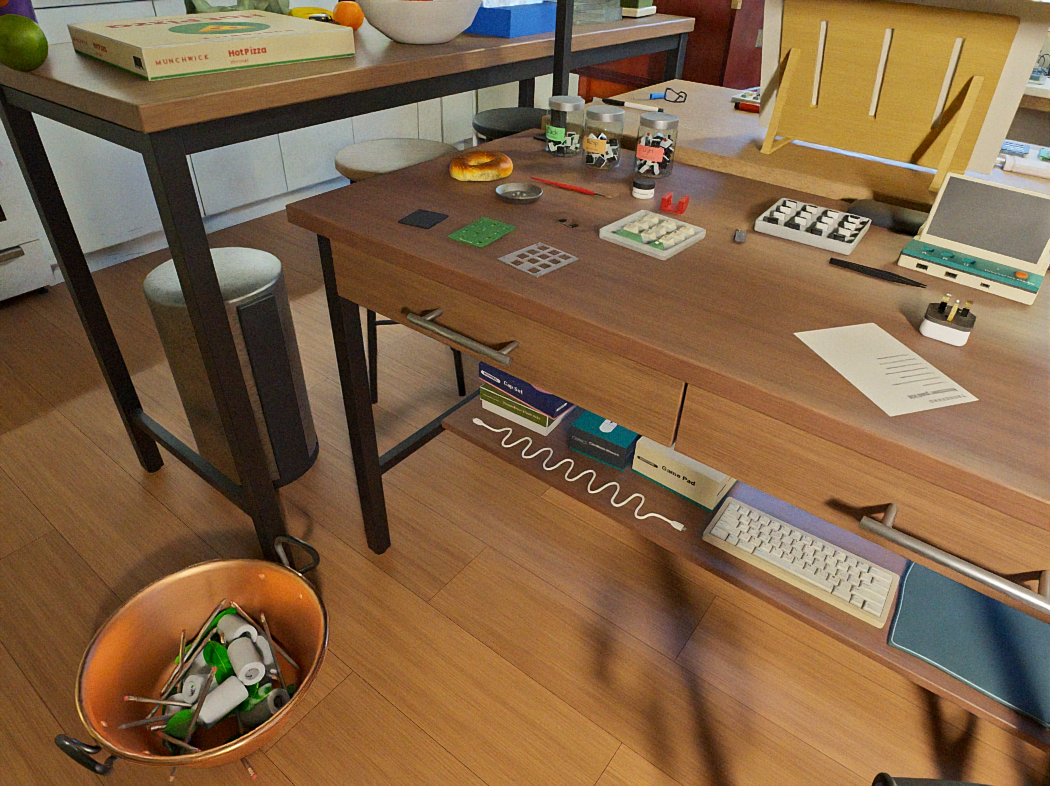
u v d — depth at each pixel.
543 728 1.097
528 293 0.741
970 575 0.536
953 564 0.542
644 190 1.005
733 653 1.224
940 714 1.134
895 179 1.091
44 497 1.478
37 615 1.228
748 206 1.006
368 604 1.284
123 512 1.452
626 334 0.675
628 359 0.712
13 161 2.021
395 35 1.160
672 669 1.194
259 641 1.156
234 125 0.876
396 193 0.994
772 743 1.087
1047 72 2.183
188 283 0.911
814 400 0.592
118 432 1.673
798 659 1.218
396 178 1.052
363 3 1.122
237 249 1.401
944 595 1.038
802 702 1.148
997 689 0.904
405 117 3.265
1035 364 0.659
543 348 0.783
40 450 1.606
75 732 1.053
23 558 1.335
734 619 1.286
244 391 1.049
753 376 0.620
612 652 1.219
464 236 0.860
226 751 0.898
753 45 1.958
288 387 1.411
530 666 1.190
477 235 0.862
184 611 1.158
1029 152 1.282
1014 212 0.787
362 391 1.139
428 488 1.553
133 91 0.813
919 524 0.591
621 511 1.172
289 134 2.775
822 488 0.637
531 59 1.313
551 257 0.820
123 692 1.038
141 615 1.101
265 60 0.962
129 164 2.307
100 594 1.274
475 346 0.792
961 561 0.541
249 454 1.106
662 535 1.129
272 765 1.029
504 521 1.477
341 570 1.349
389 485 1.556
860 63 1.068
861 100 1.118
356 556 1.380
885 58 1.046
